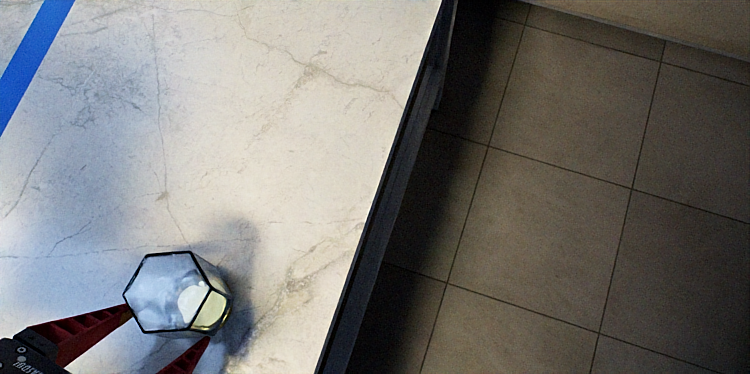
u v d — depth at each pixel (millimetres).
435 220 1351
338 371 1057
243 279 617
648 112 1410
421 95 1203
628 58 1451
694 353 1253
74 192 650
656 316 1277
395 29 694
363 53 686
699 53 1449
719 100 1412
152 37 701
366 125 661
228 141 661
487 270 1316
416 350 1272
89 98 681
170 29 703
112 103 678
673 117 1404
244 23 703
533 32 1479
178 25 705
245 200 641
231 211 638
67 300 616
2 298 619
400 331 1284
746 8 1200
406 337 1280
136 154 660
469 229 1343
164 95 679
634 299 1289
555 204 1354
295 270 618
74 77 689
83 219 641
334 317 617
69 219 641
